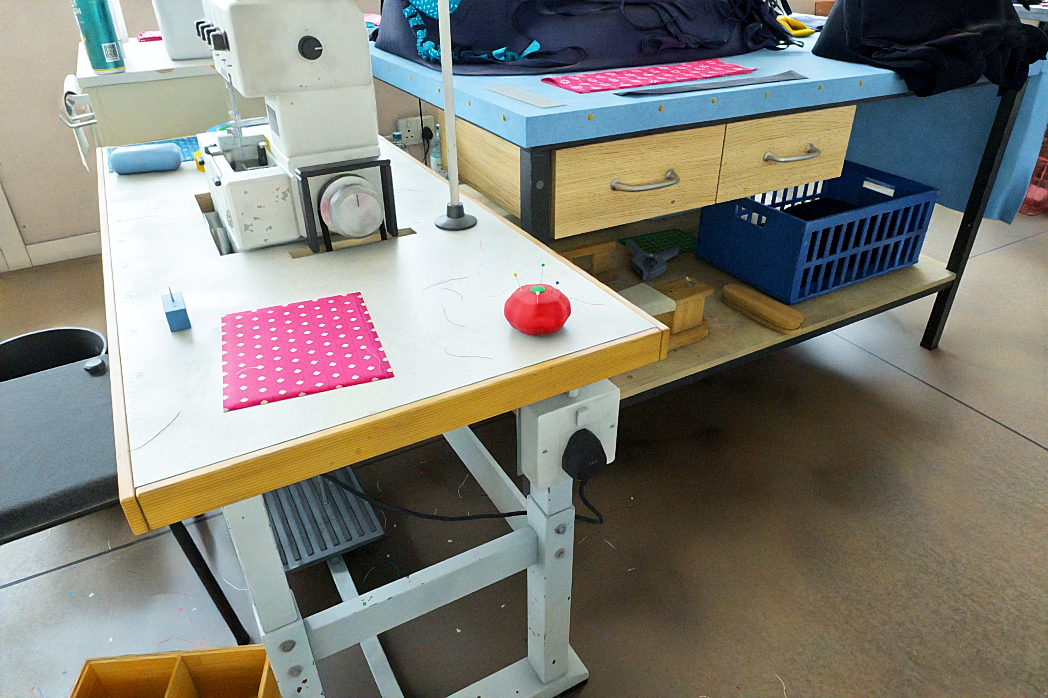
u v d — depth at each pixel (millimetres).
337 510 1453
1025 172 1851
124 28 1853
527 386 691
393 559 1438
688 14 1487
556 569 1003
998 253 2813
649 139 1216
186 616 1312
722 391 1962
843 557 1439
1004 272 2654
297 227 957
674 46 1463
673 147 1252
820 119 1414
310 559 1342
